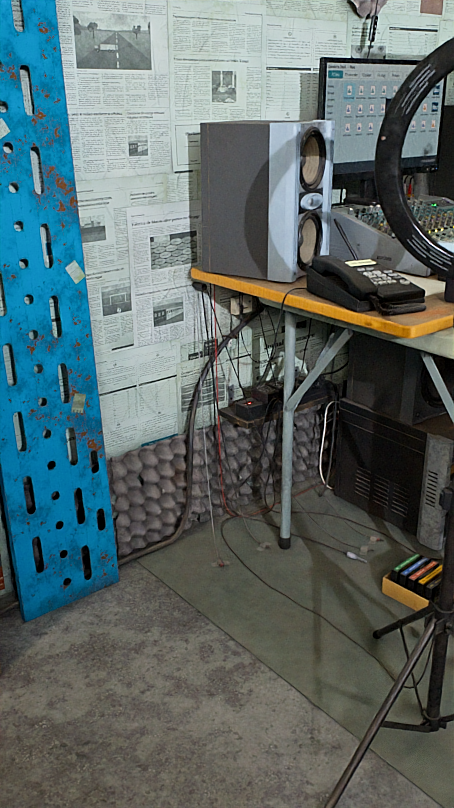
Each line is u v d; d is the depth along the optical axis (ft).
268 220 5.659
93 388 5.877
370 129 6.668
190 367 6.803
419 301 5.148
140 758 4.738
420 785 4.528
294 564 6.662
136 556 6.740
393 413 6.886
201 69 5.996
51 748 4.814
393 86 6.694
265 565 6.650
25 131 5.108
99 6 5.335
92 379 5.854
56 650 5.664
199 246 6.483
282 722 5.004
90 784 4.561
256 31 6.220
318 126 5.701
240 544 6.962
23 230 5.250
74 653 5.633
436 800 4.432
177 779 4.592
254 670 5.457
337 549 6.832
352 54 6.946
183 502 7.084
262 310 7.062
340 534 7.112
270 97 6.500
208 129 5.671
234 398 7.261
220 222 5.876
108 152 5.697
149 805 4.425
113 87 5.575
